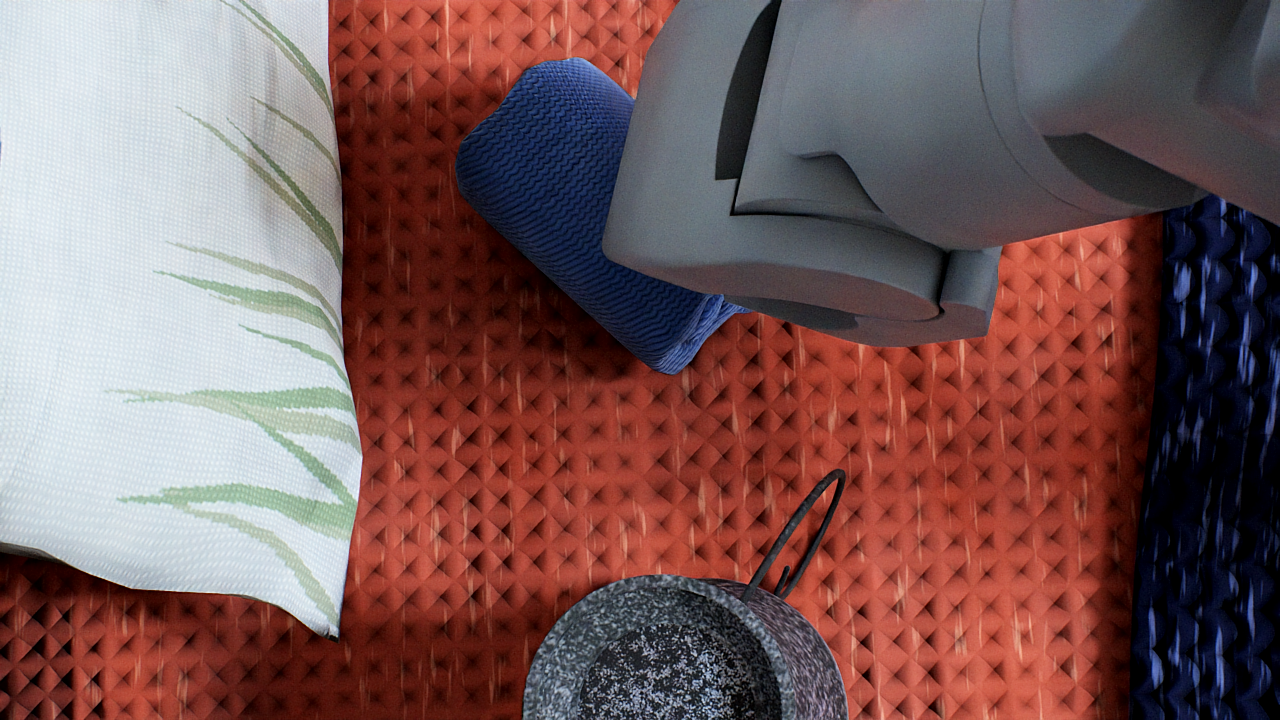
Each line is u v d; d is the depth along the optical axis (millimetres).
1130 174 593
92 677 863
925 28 621
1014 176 604
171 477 749
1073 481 847
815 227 679
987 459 851
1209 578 825
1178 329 842
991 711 834
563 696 743
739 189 694
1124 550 841
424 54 898
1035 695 834
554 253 830
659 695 744
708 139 713
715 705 741
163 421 743
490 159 832
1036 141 588
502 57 895
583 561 856
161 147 752
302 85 802
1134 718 818
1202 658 820
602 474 861
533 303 876
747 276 702
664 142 732
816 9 681
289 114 790
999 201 619
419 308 879
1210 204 850
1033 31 565
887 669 840
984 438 852
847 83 651
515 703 848
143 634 864
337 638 805
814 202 670
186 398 745
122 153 745
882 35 641
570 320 873
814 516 852
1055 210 610
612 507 859
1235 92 523
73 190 733
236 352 756
